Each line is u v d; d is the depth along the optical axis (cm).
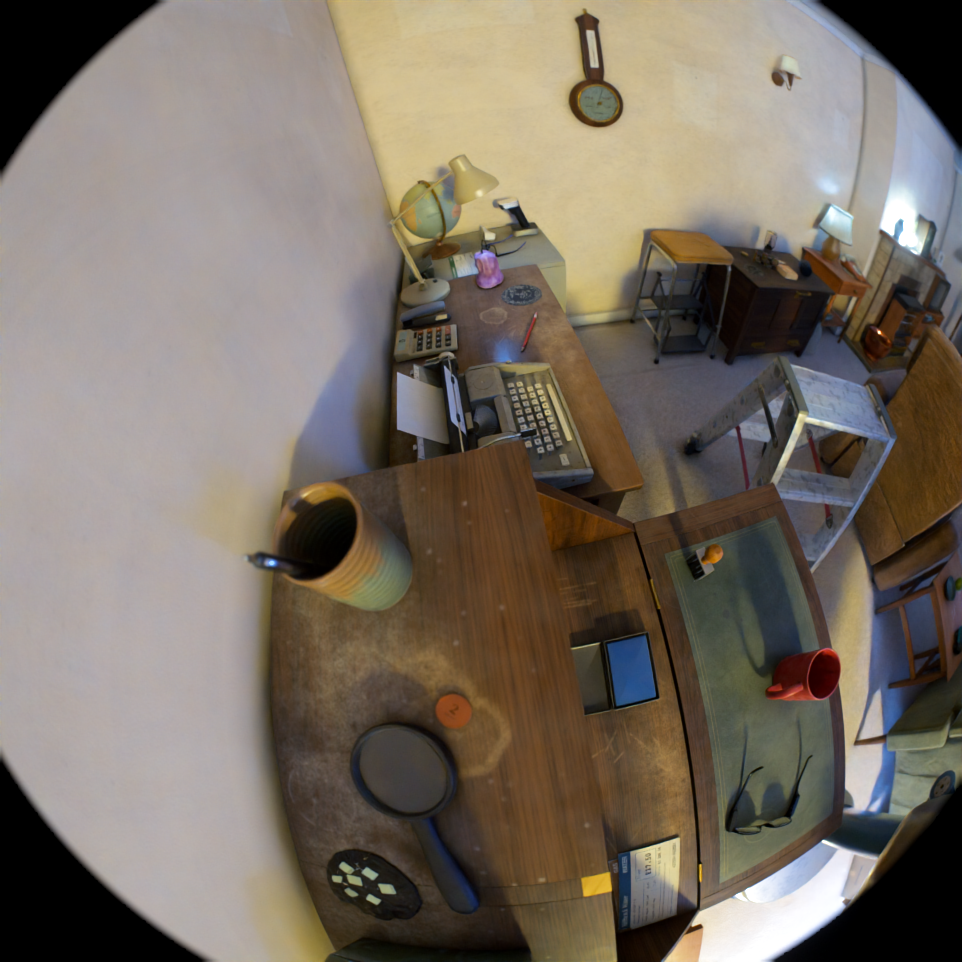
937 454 48.1
